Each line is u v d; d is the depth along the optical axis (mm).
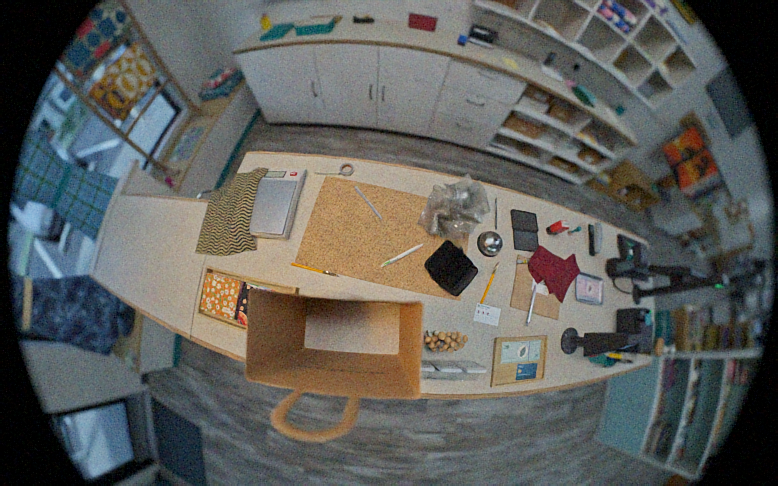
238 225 557
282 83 1276
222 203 620
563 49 941
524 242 662
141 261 533
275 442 1114
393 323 571
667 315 1008
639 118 1097
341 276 593
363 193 661
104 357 648
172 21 605
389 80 1248
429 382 533
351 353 533
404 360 441
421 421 1259
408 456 1172
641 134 1234
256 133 1785
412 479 1109
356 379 332
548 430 1244
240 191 636
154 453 804
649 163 1483
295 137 1788
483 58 995
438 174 705
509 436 1235
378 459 1152
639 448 649
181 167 1152
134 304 488
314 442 1153
